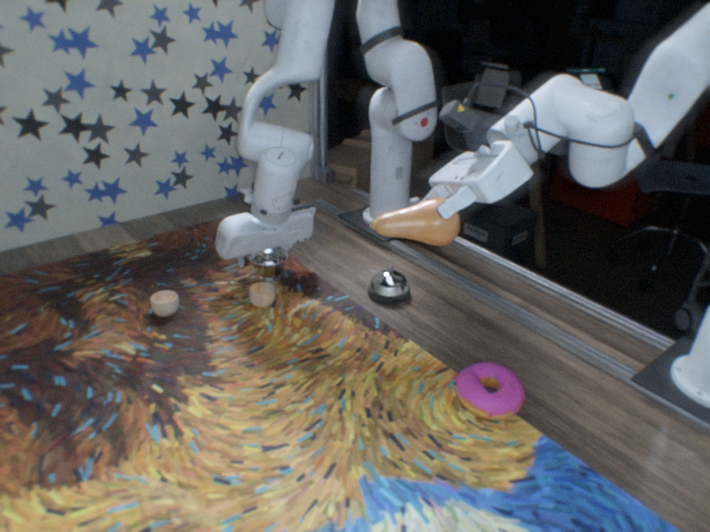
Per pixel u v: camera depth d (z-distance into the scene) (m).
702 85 0.709
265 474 0.702
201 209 1.434
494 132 0.751
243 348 0.927
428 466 0.718
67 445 0.736
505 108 2.789
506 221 2.962
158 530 0.630
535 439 0.763
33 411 0.789
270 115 1.498
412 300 1.071
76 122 1.202
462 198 0.701
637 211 3.441
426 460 0.727
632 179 3.263
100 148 1.255
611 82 3.264
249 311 1.024
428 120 1.129
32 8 1.072
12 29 1.065
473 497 0.678
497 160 0.662
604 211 3.463
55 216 1.253
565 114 0.712
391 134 1.221
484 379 0.835
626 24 6.903
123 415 0.786
